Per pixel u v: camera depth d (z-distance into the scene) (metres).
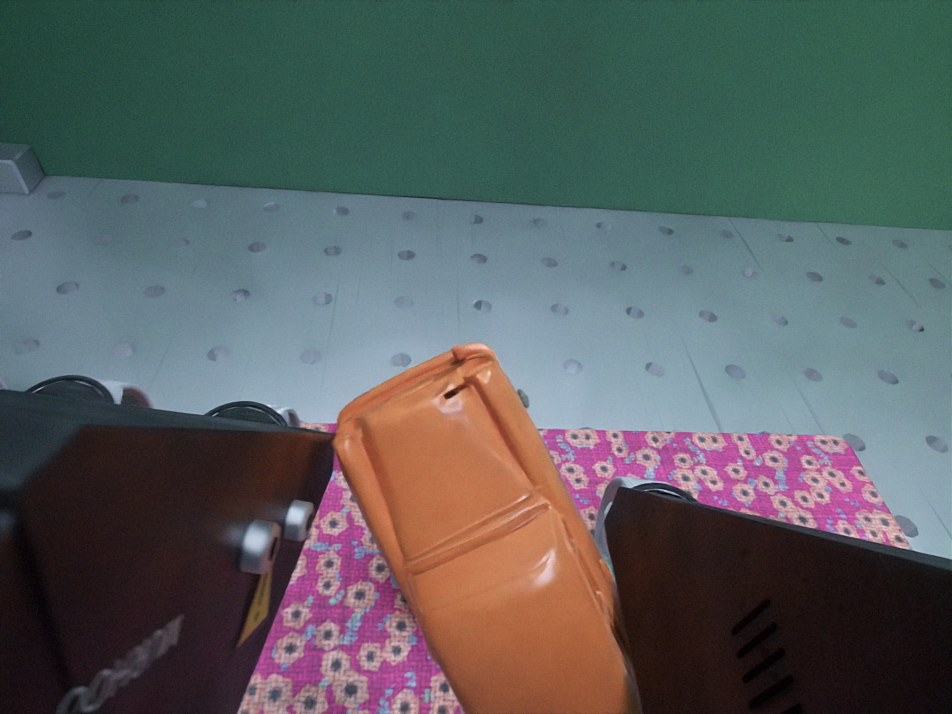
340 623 0.235
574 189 0.472
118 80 0.397
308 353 0.344
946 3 0.383
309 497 0.103
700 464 0.307
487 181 0.463
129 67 0.391
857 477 0.311
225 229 0.417
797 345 0.386
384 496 0.111
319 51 0.389
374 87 0.408
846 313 0.416
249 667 0.082
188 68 0.393
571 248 0.441
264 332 0.349
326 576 0.247
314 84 0.404
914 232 0.509
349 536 0.261
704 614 0.078
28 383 0.306
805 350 0.383
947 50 0.404
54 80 0.395
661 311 0.398
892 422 0.345
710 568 0.079
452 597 0.101
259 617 0.081
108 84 0.399
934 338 0.405
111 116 0.414
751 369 0.366
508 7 0.375
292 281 0.384
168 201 0.435
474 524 0.107
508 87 0.411
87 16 0.368
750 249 0.464
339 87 0.407
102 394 0.225
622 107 0.425
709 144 0.448
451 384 0.109
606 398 0.337
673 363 0.363
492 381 0.108
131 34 0.377
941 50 0.404
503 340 0.363
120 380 0.313
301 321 0.358
